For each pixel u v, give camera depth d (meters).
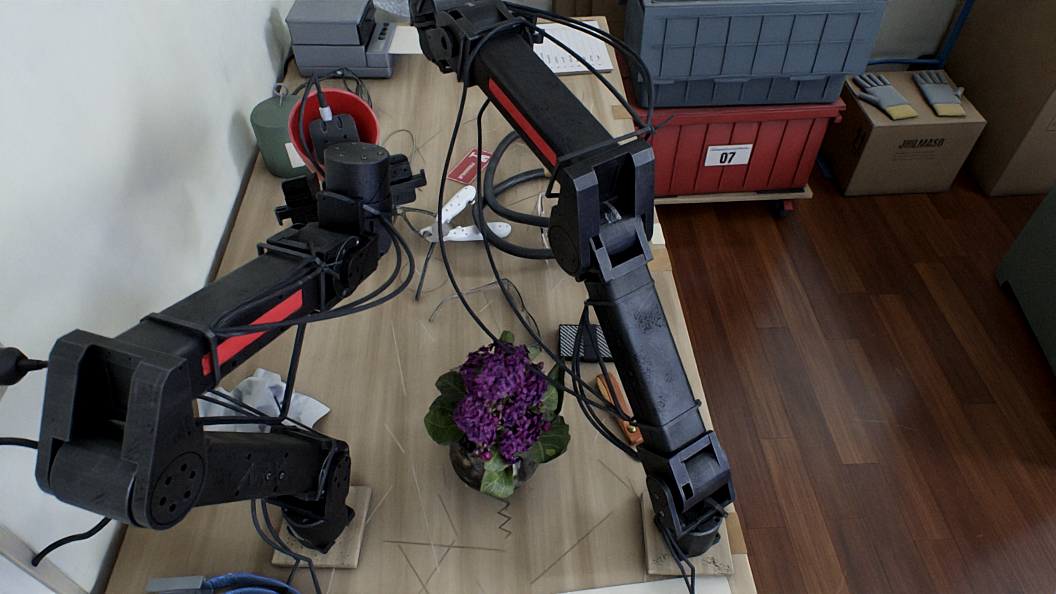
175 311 0.508
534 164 1.262
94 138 0.814
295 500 0.743
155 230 0.943
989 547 1.560
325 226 0.687
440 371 0.954
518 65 0.672
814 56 1.828
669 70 1.839
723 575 0.762
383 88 1.436
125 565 0.780
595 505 0.823
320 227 0.689
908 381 1.859
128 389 0.464
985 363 1.897
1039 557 1.546
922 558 1.544
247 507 0.824
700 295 2.070
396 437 0.886
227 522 0.812
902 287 2.086
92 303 0.795
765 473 1.681
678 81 1.900
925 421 1.777
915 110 2.206
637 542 0.793
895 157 2.249
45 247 0.720
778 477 1.674
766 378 1.868
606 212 0.650
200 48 1.111
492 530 0.803
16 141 0.686
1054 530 1.586
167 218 0.977
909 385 1.850
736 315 2.017
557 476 0.848
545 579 0.766
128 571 0.776
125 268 0.866
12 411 0.664
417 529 0.805
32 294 0.698
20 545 0.658
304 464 0.669
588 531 0.802
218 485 0.542
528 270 1.083
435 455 0.868
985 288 2.081
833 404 1.812
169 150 0.992
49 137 0.735
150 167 0.937
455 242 1.126
